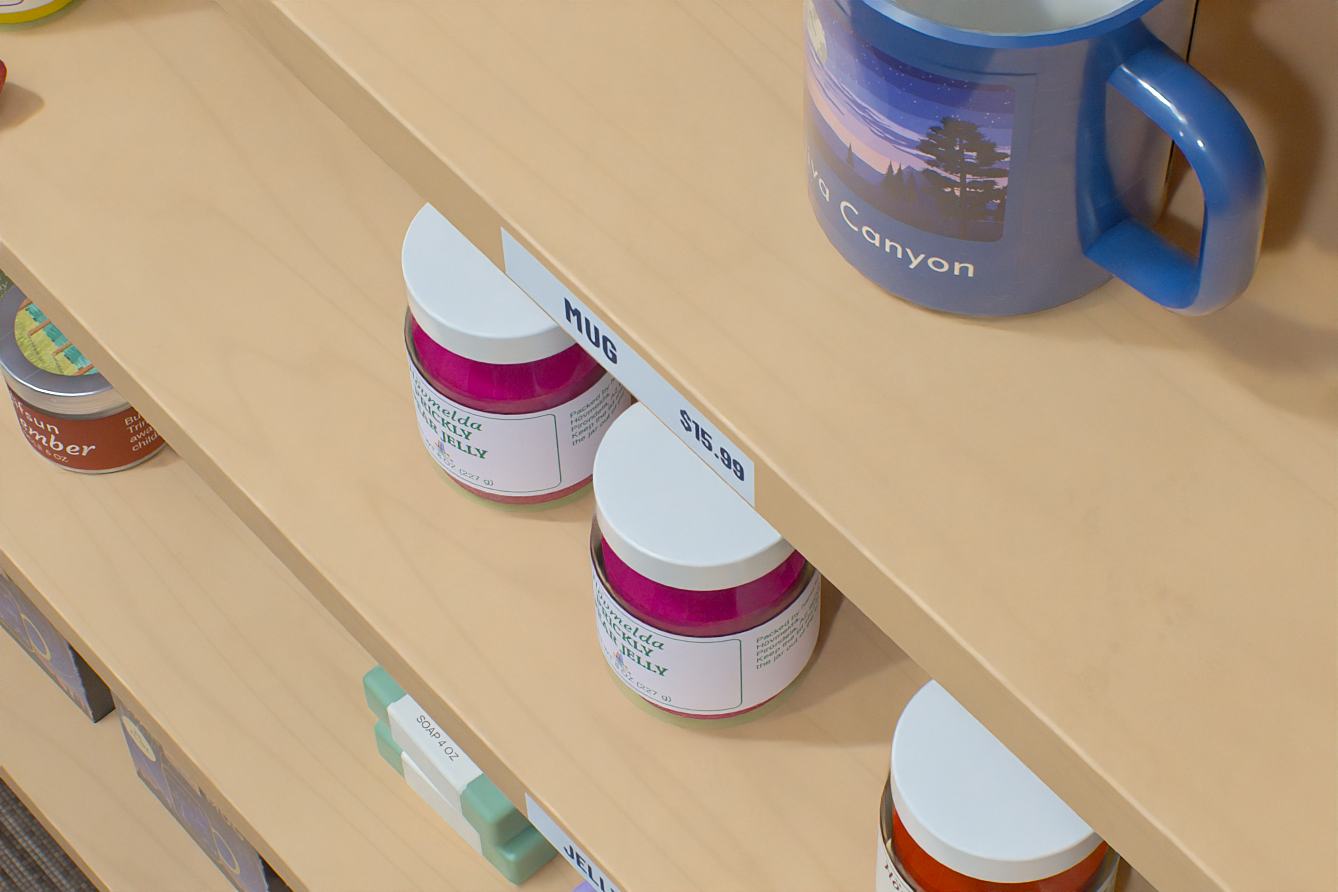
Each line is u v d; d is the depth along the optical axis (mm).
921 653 737
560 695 1056
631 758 1044
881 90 705
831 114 730
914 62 692
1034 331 759
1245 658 713
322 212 1160
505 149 791
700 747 1045
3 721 1824
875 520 734
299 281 1144
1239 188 687
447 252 1030
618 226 778
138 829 1787
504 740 1048
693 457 989
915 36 685
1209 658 713
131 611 1450
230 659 1436
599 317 770
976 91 692
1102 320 760
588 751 1046
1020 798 927
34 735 1819
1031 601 722
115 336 1134
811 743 1045
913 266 748
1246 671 711
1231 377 751
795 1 813
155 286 1145
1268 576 724
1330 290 763
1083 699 709
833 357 757
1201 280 708
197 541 1468
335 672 1432
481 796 1341
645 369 765
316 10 815
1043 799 926
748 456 749
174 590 1455
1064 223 732
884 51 695
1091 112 702
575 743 1047
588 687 1058
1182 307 722
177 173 1170
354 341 1130
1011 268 742
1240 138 686
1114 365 754
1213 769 699
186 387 1122
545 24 811
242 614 1448
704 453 766
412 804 1397
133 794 1799
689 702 1030
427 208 1039
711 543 973
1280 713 706
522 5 814
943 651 727
